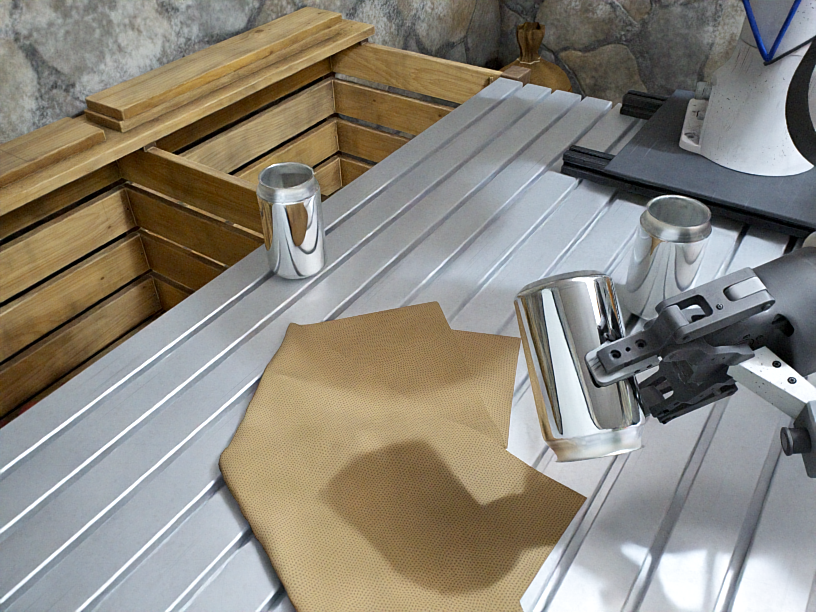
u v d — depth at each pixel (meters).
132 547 0.537
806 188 0.850
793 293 0.429
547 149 1.019
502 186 0.940
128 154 1.366
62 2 1.291
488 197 0.920
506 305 0.749
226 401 0.651
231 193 1.243
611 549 0.527
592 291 0.444
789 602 0.493
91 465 0.606
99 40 1.375
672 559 0.520
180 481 0.583
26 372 1.400
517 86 1.197
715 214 0.875
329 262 0.816
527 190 0.955
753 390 0.453
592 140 1.037
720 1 2.226
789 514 0.547
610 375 0.422
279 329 0.727
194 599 0.505
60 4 1.289
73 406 0.650
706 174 0.880
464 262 0.810
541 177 0.960
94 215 1.404
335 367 0.668
